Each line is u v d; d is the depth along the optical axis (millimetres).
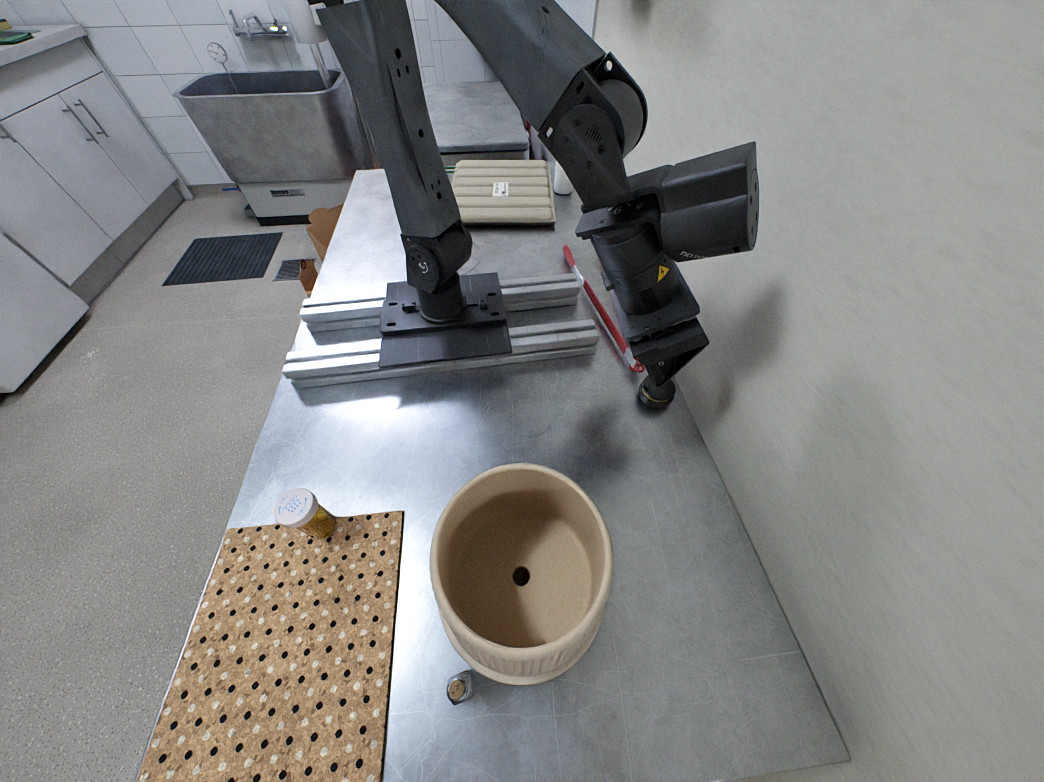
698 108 475
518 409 522
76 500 1306
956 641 245
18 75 1663
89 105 1960
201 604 373
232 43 2039
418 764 307
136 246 2224
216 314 1893
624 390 542
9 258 1562
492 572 367
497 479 319
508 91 275
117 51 2016
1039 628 205
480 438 494
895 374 268
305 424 507
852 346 298
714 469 466
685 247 291
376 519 424
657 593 383
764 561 424
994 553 222
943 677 254
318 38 1819
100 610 1103
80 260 1852
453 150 1065
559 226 814
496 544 383
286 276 2078
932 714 263
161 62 2069
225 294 1989
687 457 476
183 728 317
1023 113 195
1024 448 205
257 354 1726
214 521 1261
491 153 1078
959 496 236
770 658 350
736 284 431
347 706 326
